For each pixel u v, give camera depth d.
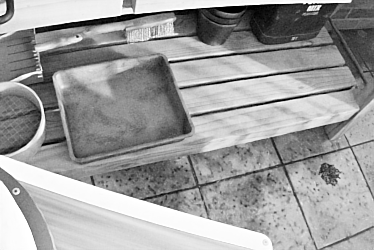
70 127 0.978
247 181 1.265
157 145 0.992
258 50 1.254
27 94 0.964
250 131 1.094
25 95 0.973
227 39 1.233
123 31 1.149
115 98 1.045
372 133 1.477
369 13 1.655
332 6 1.163
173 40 1.184
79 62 1.078
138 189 1.174
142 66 1.087
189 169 1.242
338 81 1.261
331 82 1.251
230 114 1.105
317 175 1.332
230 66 1.184
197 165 1.254
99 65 1.021
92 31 1.045
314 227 1.241
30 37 1.078
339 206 1.295
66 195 0.290
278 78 1.205
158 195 1.179
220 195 1.223
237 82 1.162
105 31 1.066
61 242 0.272
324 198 1.297
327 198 1.300
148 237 0.288
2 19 0.383
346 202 1.308
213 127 1.074
